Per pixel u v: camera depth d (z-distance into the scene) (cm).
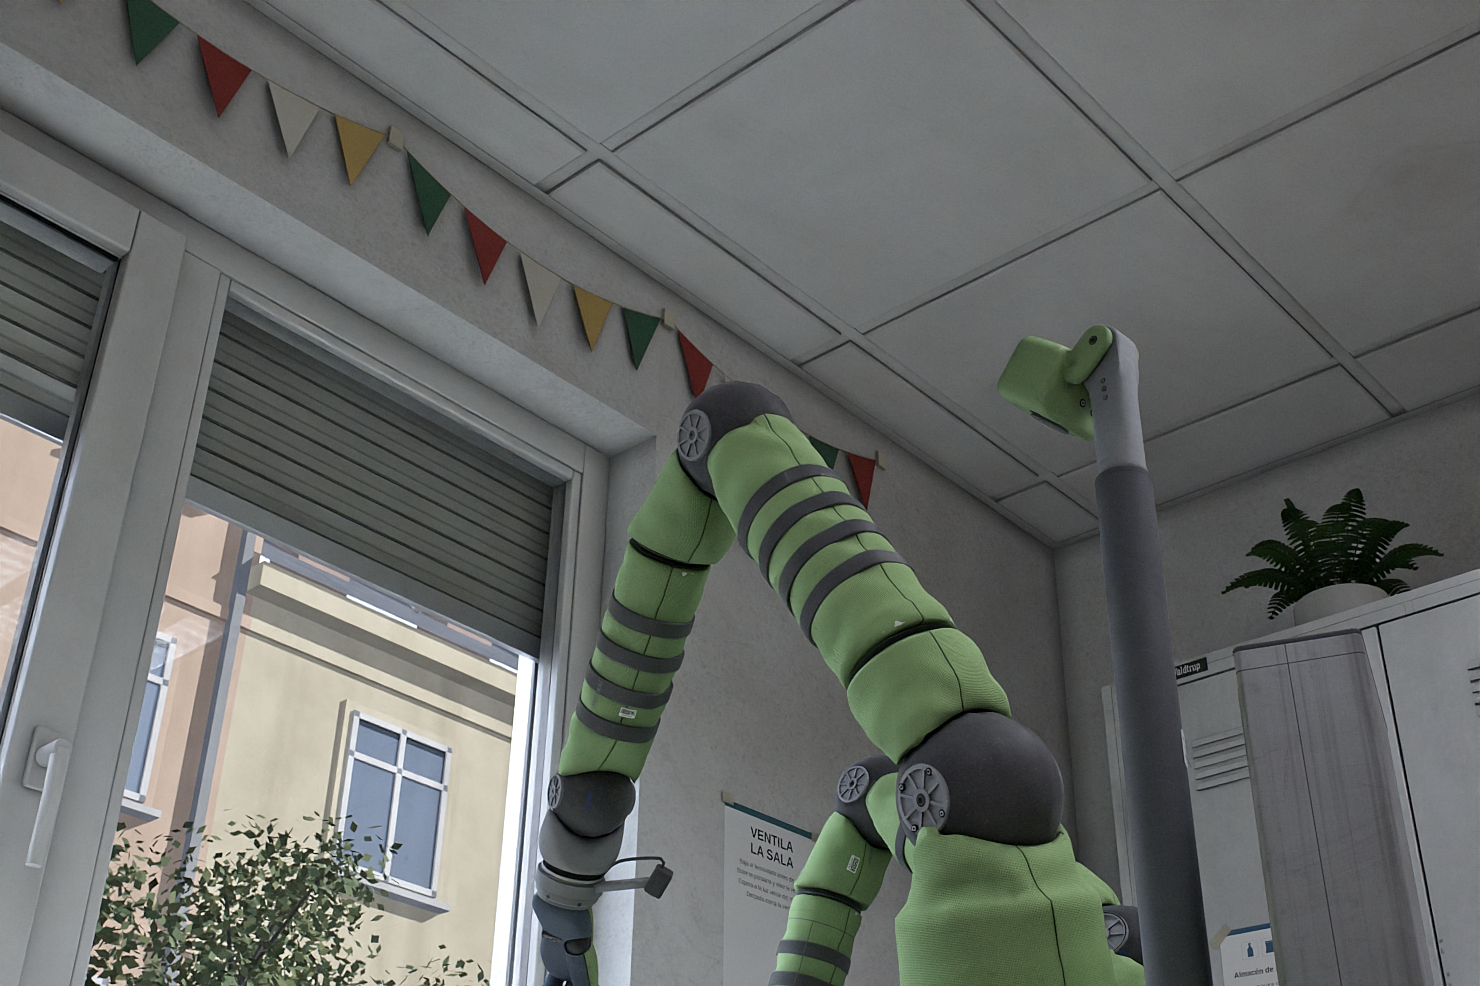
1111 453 164.2
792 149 262.6
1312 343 301.8
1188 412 320.2
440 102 255.4
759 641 278.0
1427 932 230.8
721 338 298.4
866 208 273.7
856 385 314.5
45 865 185.4
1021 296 292.0
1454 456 311.2
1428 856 234.8
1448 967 227.3
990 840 124.0
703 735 260.1
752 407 149.5
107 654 201.4
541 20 241.4
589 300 272.6
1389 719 246.2
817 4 238.5
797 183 269.0
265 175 231.4
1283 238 278.2
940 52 245.2
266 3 239.4
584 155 265.7
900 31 242.0
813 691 284.3
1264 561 328.8
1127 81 249.6
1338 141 259.3
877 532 140.7
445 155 260.2
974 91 251.6
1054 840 126.5
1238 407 318.8
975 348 304.6
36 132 218.5
